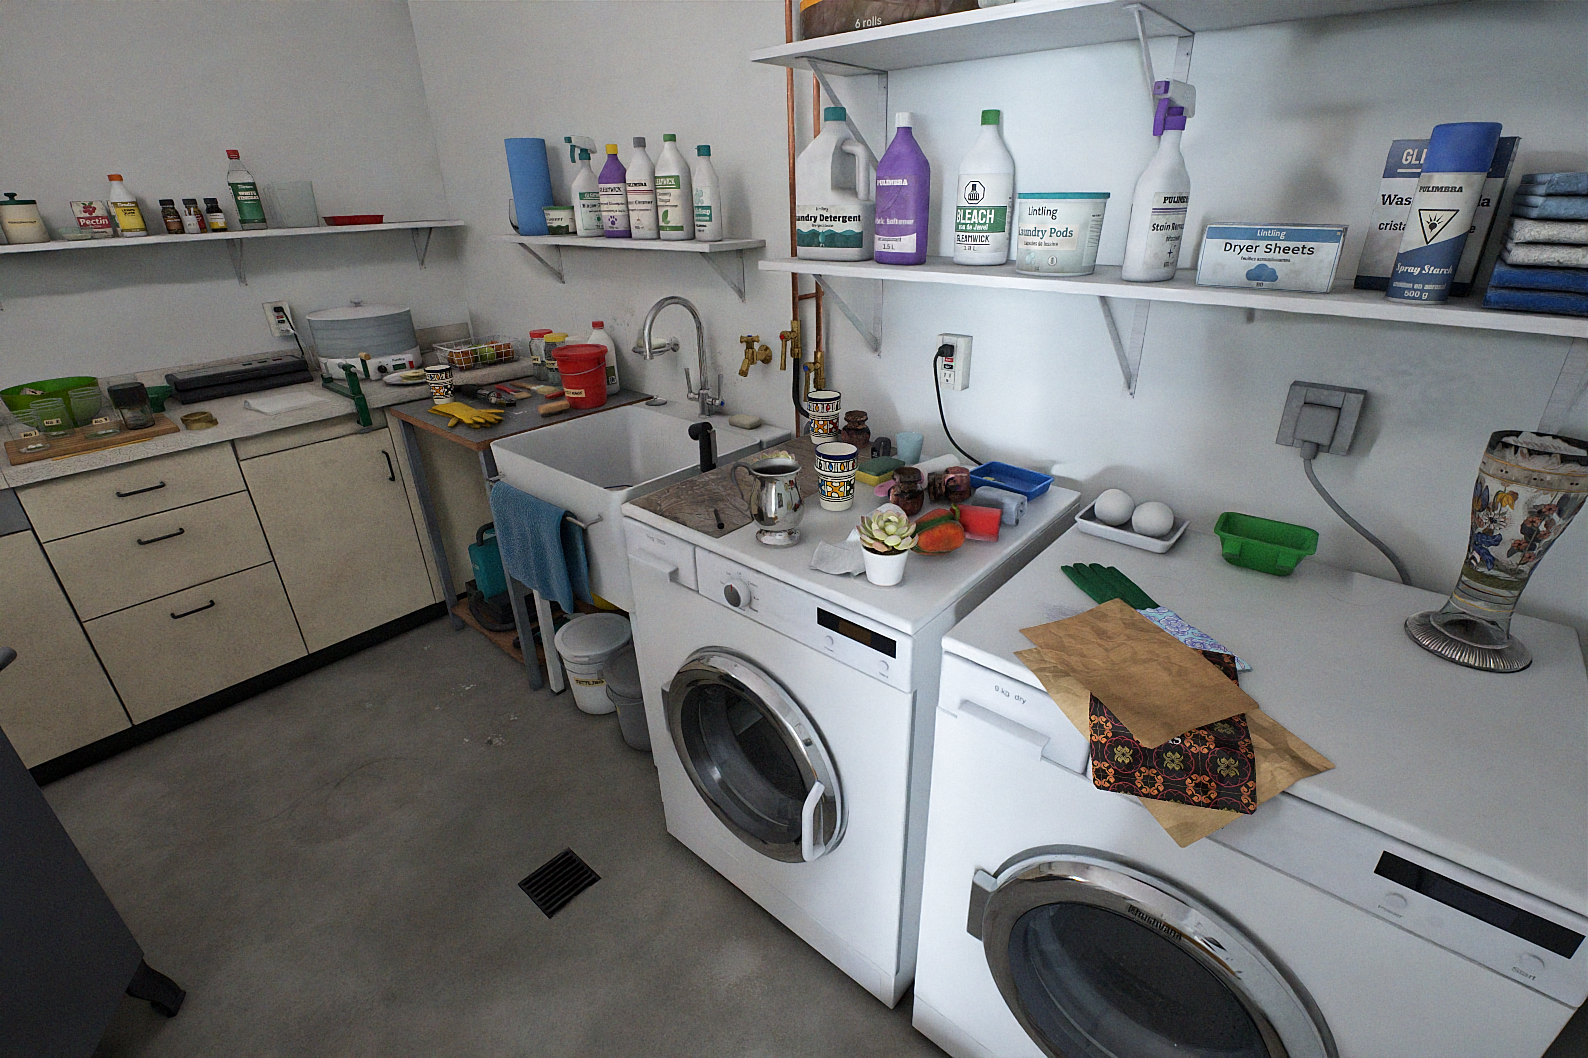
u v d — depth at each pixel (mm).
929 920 1210
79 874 1233
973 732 1002
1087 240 1142
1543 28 890
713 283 2030
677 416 2156
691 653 1427
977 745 1005
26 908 1113
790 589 1154
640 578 1458
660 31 1850
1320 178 1091
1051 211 1125
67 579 1845
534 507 1741
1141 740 793
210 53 2211
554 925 1577
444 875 1697
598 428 2208
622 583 1743
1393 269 885
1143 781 811
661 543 1356
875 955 1355
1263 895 795
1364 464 1176
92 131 2060
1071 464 1514
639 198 1902
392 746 2103
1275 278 972
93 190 2095
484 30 2335
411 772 2007
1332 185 1085
